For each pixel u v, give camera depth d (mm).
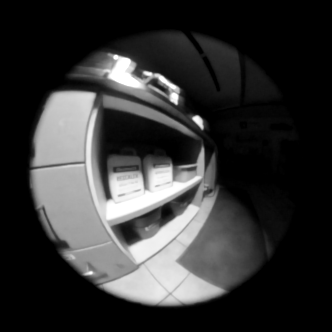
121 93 121
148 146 816
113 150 222
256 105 850
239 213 483
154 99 177
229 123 2481
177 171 471
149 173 318
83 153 80
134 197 265
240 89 725
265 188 676
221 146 2982
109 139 464
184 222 462
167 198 282
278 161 818
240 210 518
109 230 115
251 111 1280
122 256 103
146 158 335
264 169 1483
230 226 381
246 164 1864
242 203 615
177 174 477
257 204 460
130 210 185
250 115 1515
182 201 507
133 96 147
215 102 1645
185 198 517
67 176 55
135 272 120
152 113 230
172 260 224
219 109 1924
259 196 575
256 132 1566
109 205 190
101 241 80
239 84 597
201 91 1323
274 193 408
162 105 211
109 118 221
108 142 502
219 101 1538
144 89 133
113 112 193
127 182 242
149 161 312
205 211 697
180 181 472
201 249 272
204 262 173
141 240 296
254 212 380
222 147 2964
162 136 576
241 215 442
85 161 89
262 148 1482
